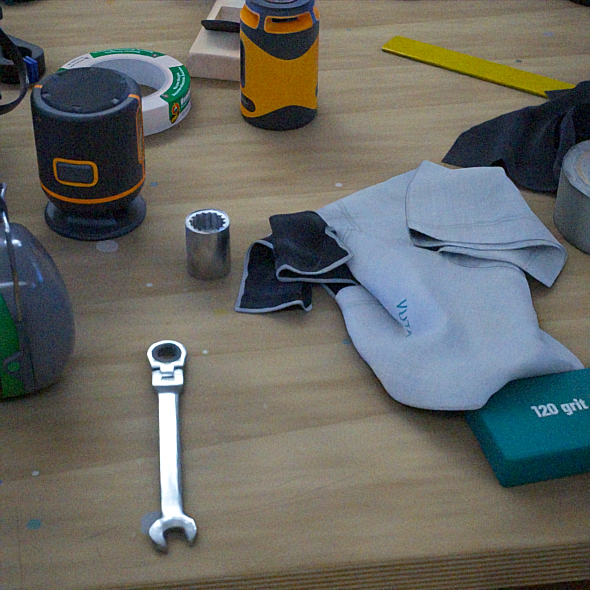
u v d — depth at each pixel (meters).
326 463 0.813
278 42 1.077
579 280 0.967
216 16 1.251
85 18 1.294
